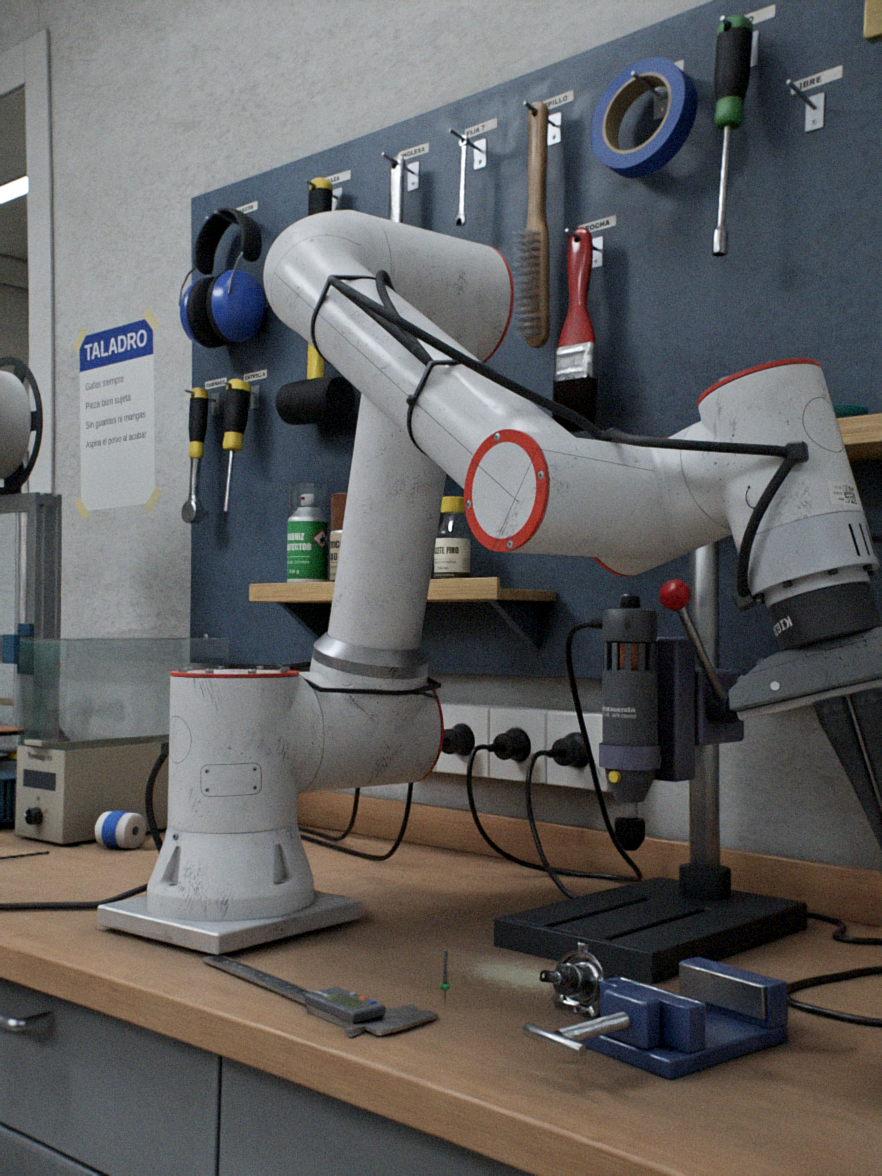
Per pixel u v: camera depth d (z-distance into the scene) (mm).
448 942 1095
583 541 809
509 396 851
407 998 937
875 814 757
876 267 1184
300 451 1722
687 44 1325
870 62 1195
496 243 1492
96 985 1008
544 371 1440
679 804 1346
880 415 1067
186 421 1946
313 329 990
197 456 1811
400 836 1441
